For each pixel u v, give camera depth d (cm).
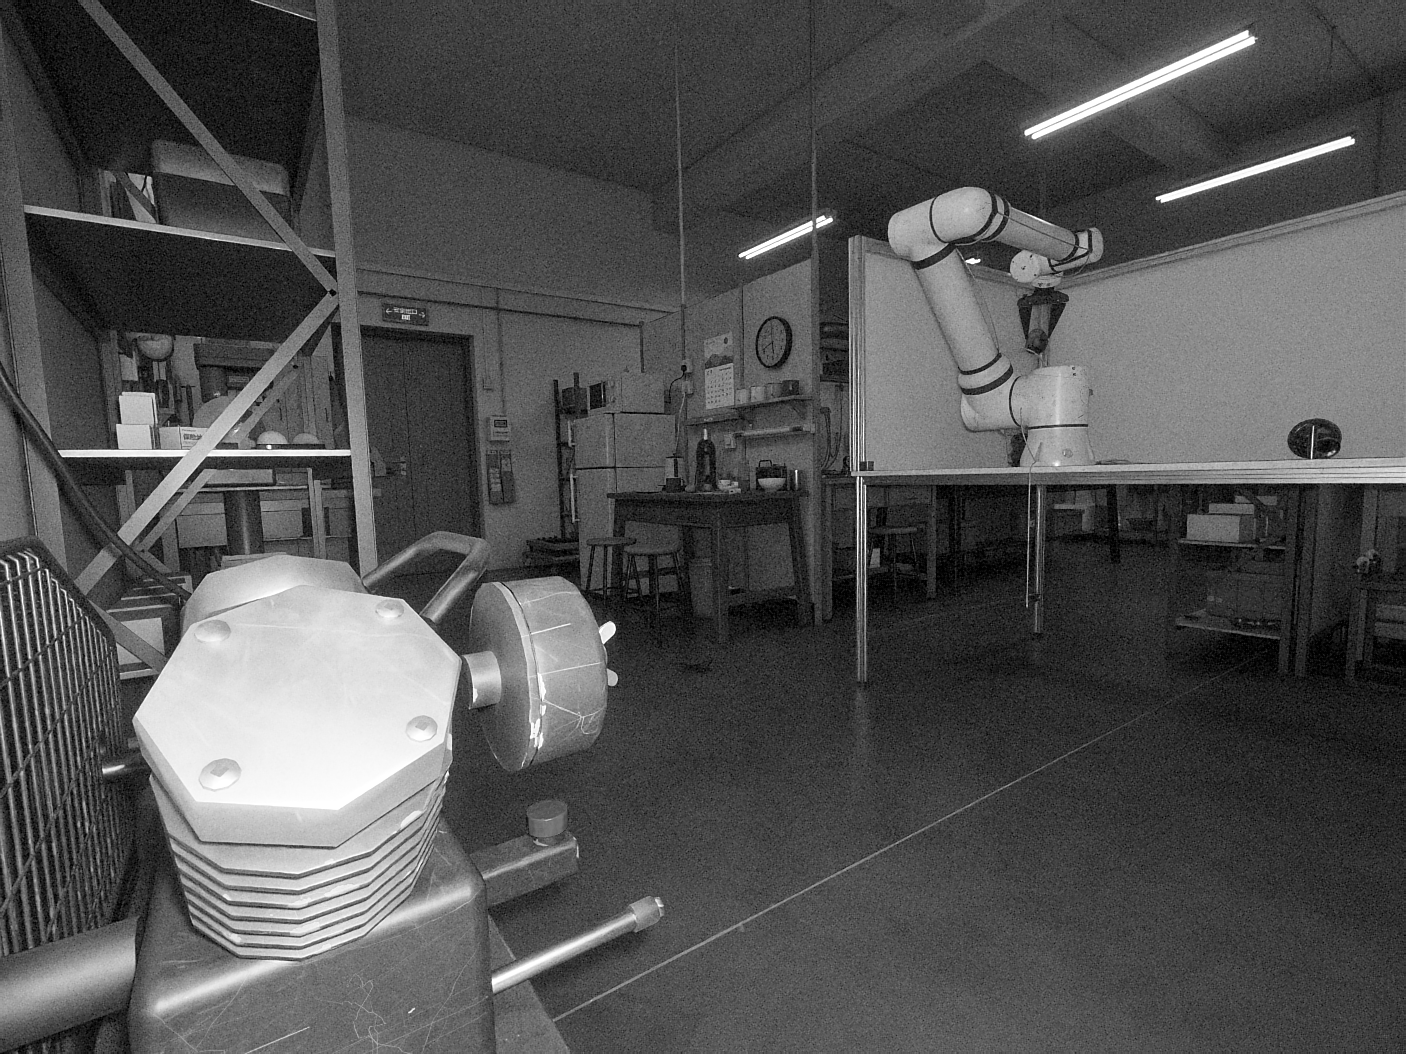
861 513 251.0
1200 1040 96.8
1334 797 165.0
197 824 22.4
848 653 306.9
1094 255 200.8
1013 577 504.6
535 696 26.7
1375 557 258.5
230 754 23.0
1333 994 104.4
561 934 122.9
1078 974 109.9
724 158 597.1
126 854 62.0
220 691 24.5
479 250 600.4
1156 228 685.5
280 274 123.1
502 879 46.3
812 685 262.3
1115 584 463.9
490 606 29.9
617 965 114.7
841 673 276.8
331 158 112.4
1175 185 537.5
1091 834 151.4
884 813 163.1
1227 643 306.5
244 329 165.3
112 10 107.2
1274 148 605.1
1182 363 271.5
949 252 183.3
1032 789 173.2
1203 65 367.5
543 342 640.0
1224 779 175.8
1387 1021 99.2
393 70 479.9
